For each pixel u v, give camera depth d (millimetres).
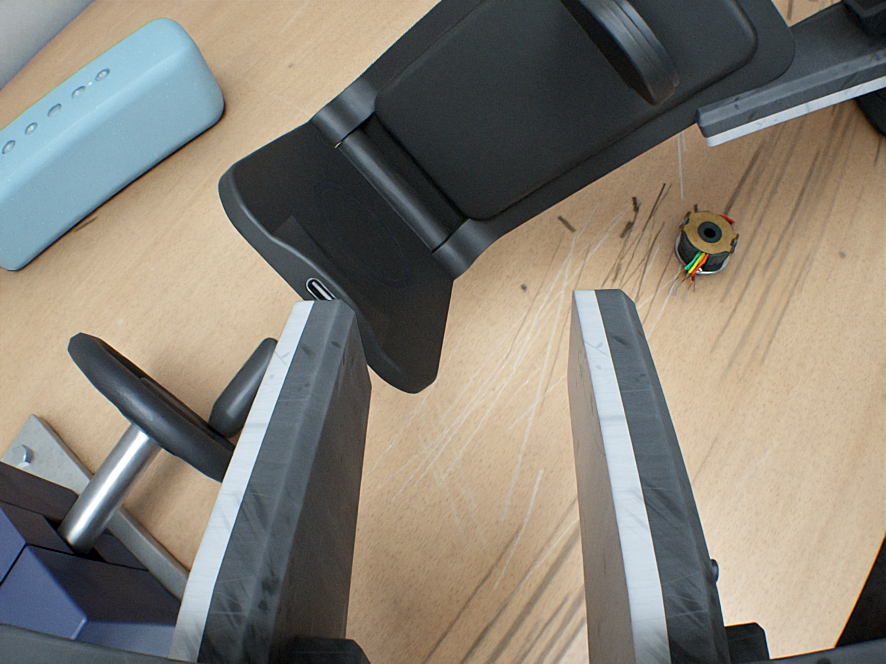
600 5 107
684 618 50
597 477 73
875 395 261
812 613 228
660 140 157
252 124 375
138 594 221
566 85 153
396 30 395
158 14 450
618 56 118
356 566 262
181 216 352
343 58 390
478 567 256
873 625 771
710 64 136
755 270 295
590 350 81
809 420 262
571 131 161
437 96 168
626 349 81
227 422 273
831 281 287
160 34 330
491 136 170
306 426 75
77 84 325
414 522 267
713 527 250
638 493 62
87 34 459
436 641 245
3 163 307
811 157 319
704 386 275
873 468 248
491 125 168
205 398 302
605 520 67
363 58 387
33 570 176
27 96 437
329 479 78
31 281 351
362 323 127
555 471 269
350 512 88
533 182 175
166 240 346
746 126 143
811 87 129
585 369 82
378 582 258
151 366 314
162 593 243
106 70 324
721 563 243
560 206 323
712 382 275
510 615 246
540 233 317
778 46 129
